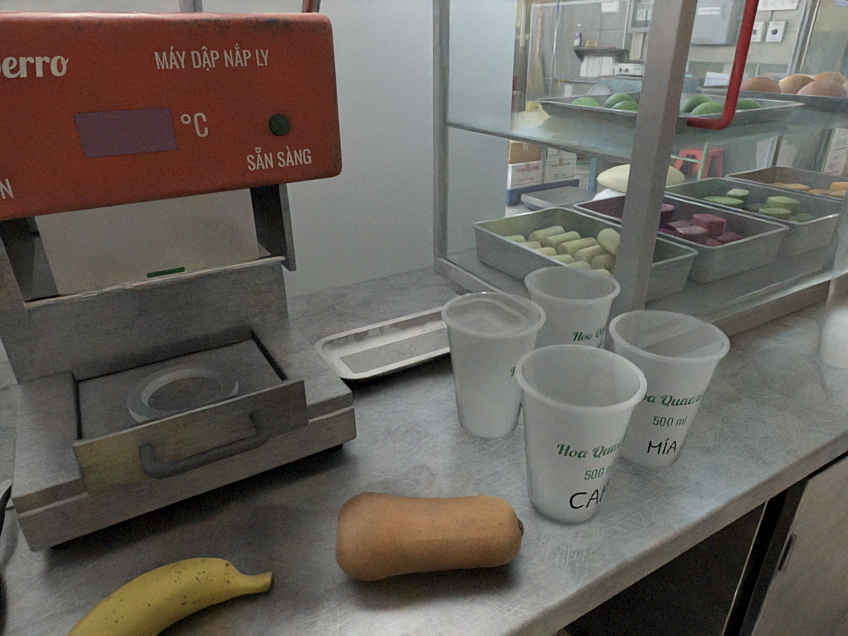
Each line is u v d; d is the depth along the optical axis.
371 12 0.852
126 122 0.334
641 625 0.794
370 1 0.845
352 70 0.871
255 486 0.499
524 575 0.413
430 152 0.989
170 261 0.392
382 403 0.609
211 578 0.383
